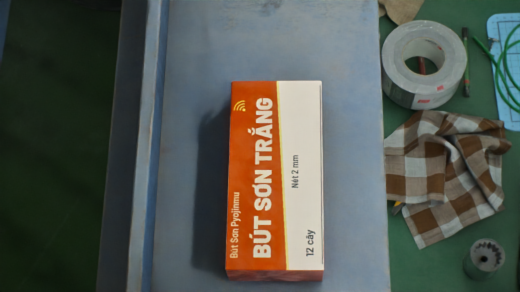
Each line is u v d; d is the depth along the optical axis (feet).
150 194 2.030
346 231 2.075
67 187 6.359
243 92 2.104
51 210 6.293
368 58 2.257
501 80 3.657
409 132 3.523
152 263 2.062
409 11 3.812
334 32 2.291
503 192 3.471
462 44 3.536
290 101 2.090
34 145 6.503
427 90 3.460
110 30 6.872
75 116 6.585
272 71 2.253
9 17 6.955
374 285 2.021
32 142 6.513
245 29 2.305
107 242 2.087
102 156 6.446
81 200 6.315
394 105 3.640
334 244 2.063
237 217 1.979
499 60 3.665
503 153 3.468
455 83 3.468
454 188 3.480
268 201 1.992
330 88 2.227
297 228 1.963
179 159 2.165
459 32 3.765
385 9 3.825
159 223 2.101
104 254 2.075
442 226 3.418
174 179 2.145
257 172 2.021
